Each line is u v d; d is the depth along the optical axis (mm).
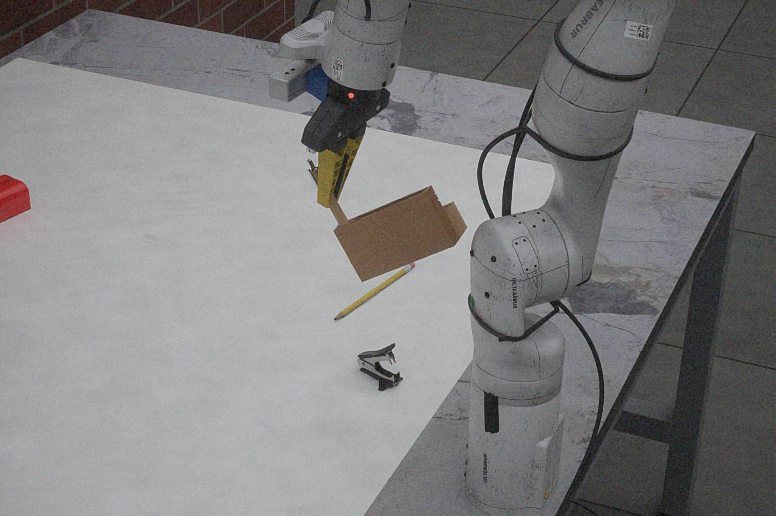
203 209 2151
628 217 2159
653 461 2943
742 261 3643
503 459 1533
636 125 2437
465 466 1645
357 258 1628
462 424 1712
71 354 1819
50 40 2705
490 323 1466
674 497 2747
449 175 2263
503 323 1449
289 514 1566
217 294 1948
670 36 4941
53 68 2590
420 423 1711
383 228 1602
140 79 2559
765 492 2865
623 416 2711
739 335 3351
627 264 2041
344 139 1546
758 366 3243
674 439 2689
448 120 2439
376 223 1602
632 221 2149
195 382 1773
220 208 2155
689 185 2253
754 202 3916
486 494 1564
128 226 2102
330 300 1941
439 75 2602
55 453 1648
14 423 1694
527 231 1429
